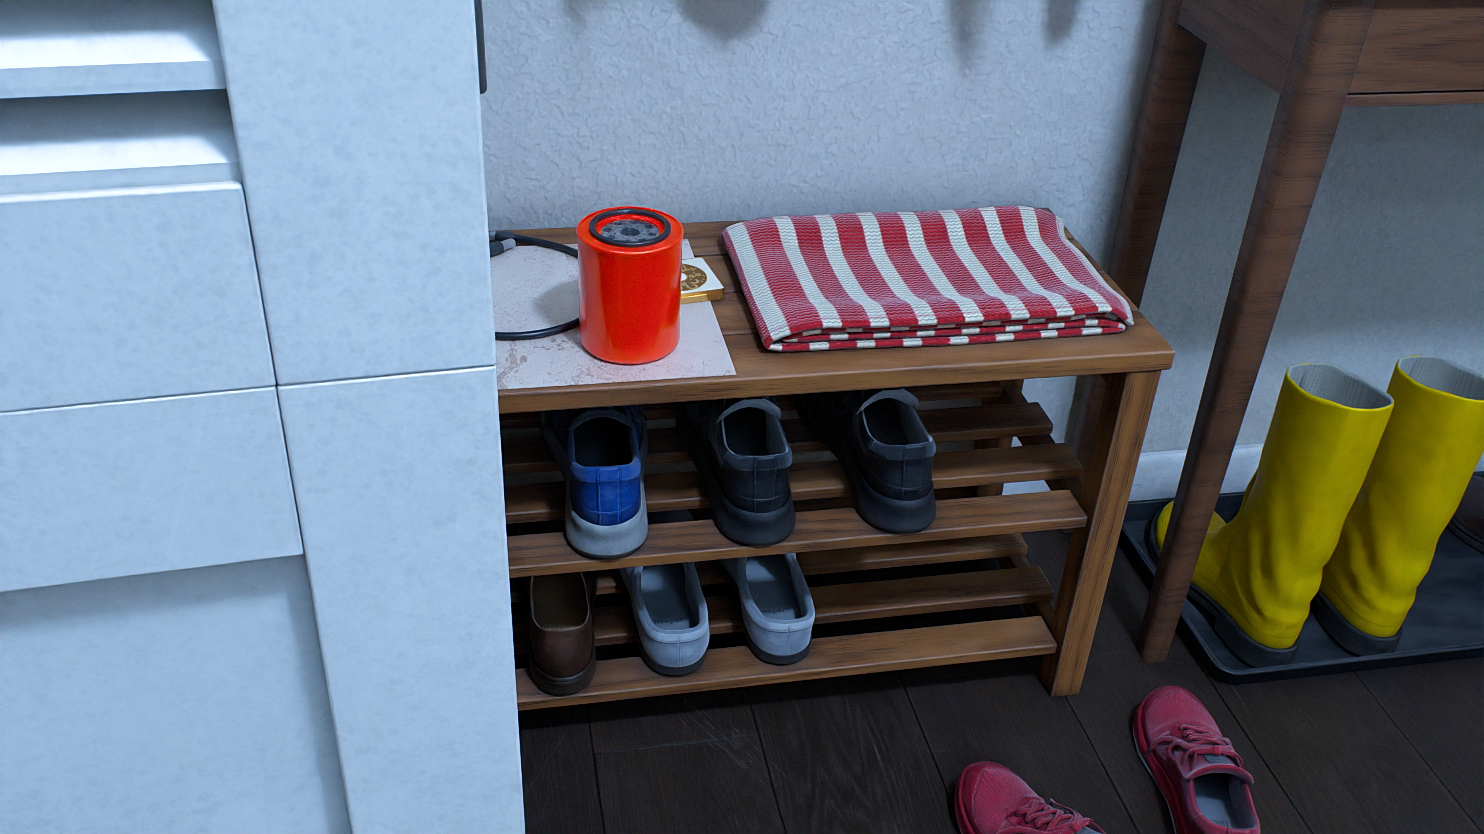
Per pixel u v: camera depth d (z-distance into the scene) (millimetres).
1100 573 1456
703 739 1474
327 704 450
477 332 380
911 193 1541
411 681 444
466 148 350
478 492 410
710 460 1415
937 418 1560
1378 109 1601
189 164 336
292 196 344
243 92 327
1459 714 1563
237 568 411
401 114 340
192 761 449
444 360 382
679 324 1247
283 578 418
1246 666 1608
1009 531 1407
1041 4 1446
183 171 337
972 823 1363
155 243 342
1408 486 1501
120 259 342
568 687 1404
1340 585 1633
